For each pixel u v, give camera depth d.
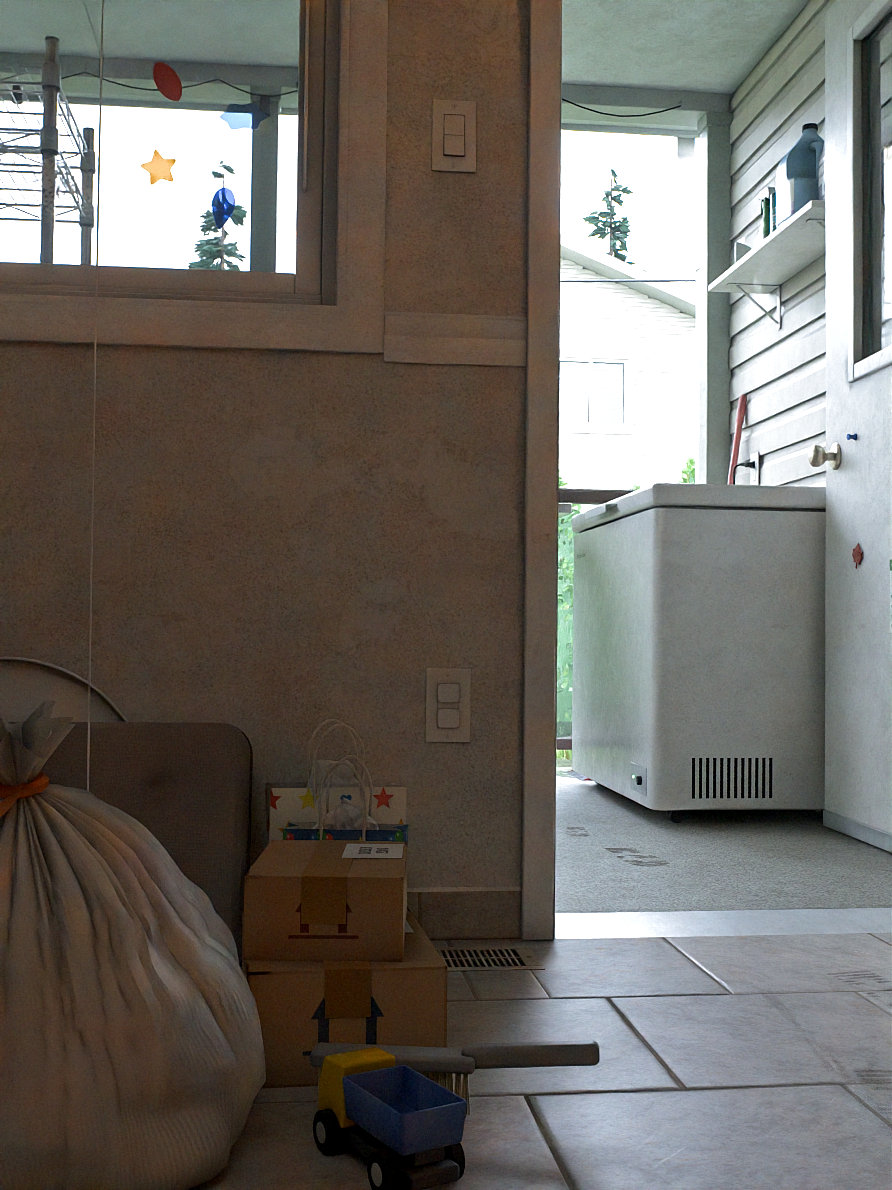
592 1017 1.590
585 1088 1.340
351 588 1.986
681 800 3.178
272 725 1.967
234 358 1.975
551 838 1.989
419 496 2.001
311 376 1.987
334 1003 1.342
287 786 1.887
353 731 1.824
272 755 1.966
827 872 2.581
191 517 1.961
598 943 1.972
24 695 1.915
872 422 2.921
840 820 3.067
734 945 1.966
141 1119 1.043
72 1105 0.998
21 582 1.930
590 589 3.863
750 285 4.064
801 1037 1.517
